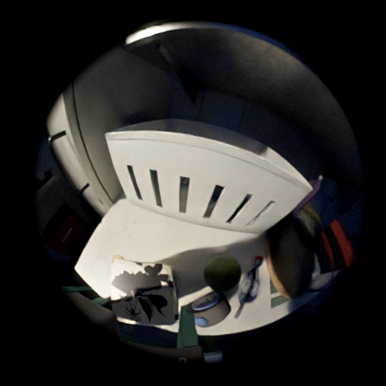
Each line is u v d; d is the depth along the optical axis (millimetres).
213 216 197
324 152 209
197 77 172
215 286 100
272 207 152
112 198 213
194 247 193
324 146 165
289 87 66
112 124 134
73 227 333
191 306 85
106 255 117
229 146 97
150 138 101
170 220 229
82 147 83
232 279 100
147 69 106
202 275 149
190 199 170
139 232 185
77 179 165
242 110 311
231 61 69
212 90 272
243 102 282
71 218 323
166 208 205
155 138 101
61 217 277
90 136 92
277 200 138
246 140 339
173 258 165
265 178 116
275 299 93
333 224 132
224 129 328
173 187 156
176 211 206
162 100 265
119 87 86
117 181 223
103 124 110
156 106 256
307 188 104
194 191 155
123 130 137
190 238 207
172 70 100
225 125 382
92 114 71
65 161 112
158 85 191
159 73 152
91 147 105
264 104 237
